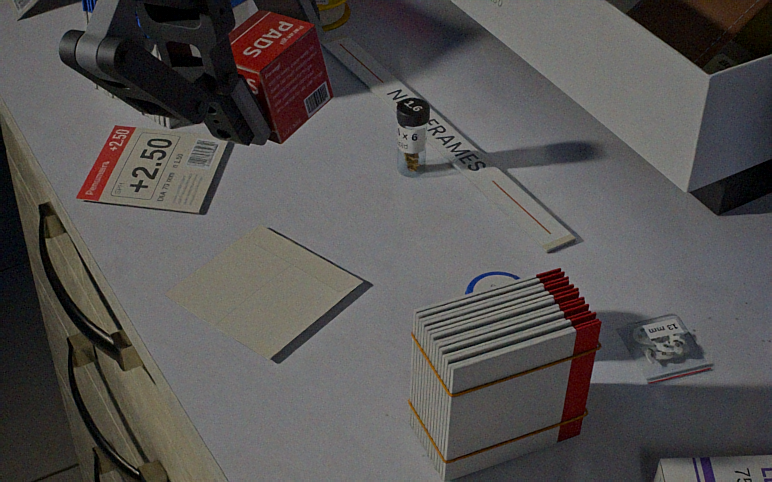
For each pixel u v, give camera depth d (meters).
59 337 1.200
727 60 0.838
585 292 0.740
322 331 0.713
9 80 0.913
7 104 0.888
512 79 0.919
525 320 0.597
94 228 0.780
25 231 1.176
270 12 0.484
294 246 0.764
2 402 1.778
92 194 0.801
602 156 0.847
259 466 0.635
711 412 0.666
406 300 0.733
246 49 0.468
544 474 0.633
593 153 0.849
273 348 0.697
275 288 0.732
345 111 0.883
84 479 1.431
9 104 0.888
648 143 0.768
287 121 0.478
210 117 0.459
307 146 0.850
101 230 0.779
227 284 0.735
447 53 0.946
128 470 0.918
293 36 0.468
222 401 0.670
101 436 0.940
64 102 0.890
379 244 0.772
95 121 0.872
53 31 0.969
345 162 0.837
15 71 0.923
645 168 0.837
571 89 0.825
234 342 0.705
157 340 0.705
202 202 0.798
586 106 0.816
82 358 1.018
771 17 0.834
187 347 0.701
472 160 0.835
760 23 0.846
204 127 0.866
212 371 0.687
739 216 0.799
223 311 0.718
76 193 0.808
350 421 0.660
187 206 0.793
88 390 1.140
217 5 0.414
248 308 0.719
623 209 0.802
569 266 0.758
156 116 0.864
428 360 0.599
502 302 0.607
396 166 0.834
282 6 0.478
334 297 0.729
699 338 0.711
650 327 0.704
